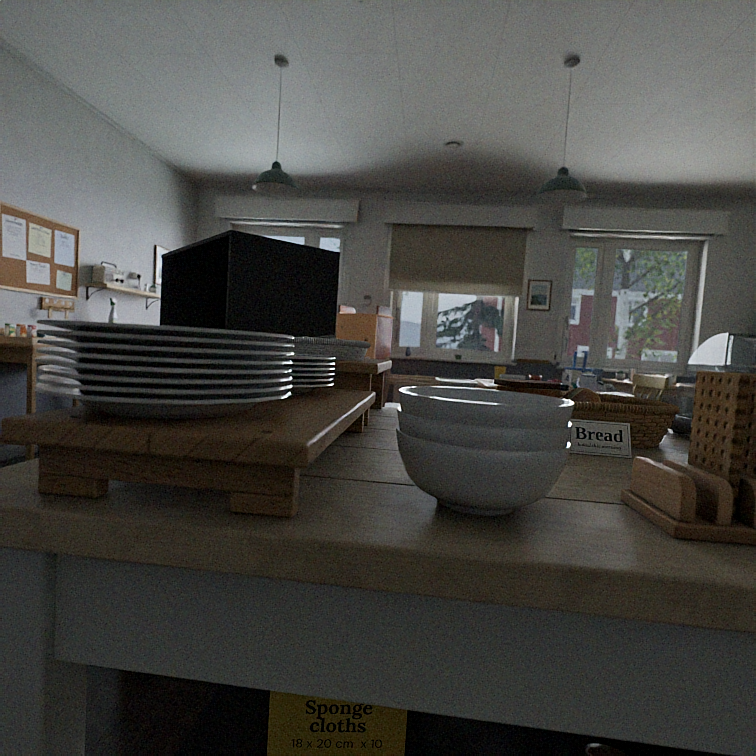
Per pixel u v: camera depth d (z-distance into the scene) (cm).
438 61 305.8
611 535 38.0
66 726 44.0
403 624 38.1
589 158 438.1
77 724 45.4
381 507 41.4
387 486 47.8
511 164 462.7
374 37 286.0
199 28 287.6
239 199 564.0
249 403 44.4
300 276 167.6
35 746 41.0
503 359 566.0
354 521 37.7
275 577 34.2
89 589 41.0
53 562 41.0
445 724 89.5
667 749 86.9
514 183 513.0
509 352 564.8
